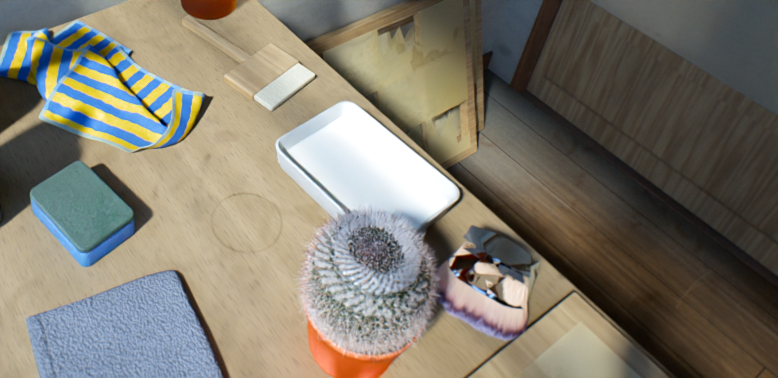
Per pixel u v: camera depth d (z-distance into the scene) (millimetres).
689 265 1592
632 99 1735
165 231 766
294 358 669
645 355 687
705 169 1641
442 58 1663
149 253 745
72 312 683
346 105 875
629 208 1702
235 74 934
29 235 755
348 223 608
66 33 996
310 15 1444
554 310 692
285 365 664
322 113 858
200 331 675
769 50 1442
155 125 859
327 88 939
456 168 1769
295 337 685
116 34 1001
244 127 882
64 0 1073
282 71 942
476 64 1782
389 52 1572
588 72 1812
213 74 949
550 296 729
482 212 803
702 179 1655
